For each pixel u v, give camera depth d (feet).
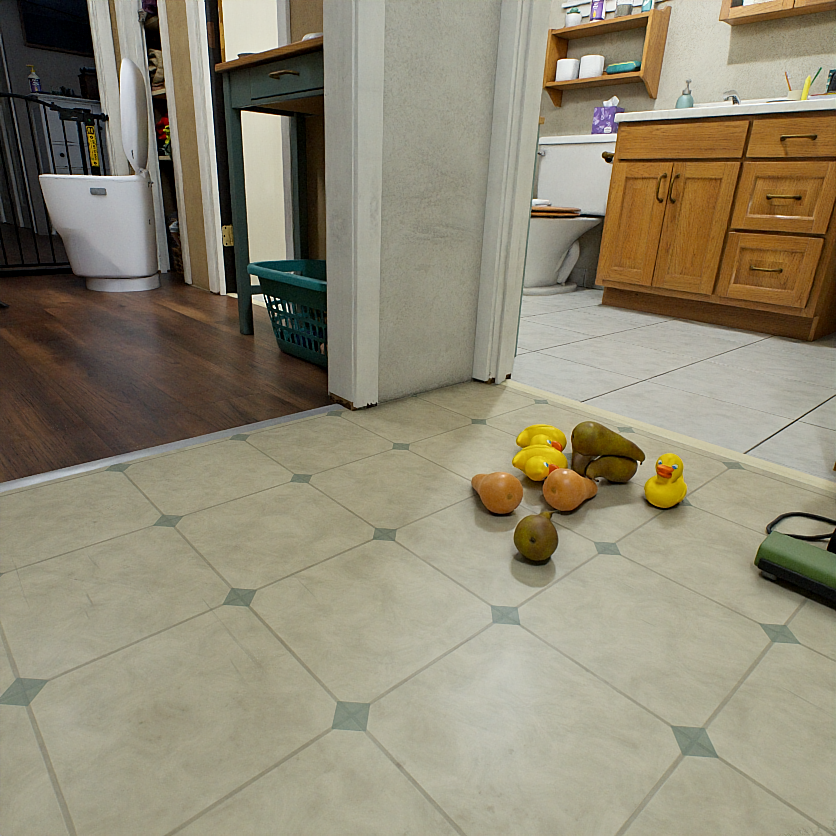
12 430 3.850
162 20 8.231
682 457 3.868
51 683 1.938
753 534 2.994
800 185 6.877
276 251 9.149
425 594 2.443
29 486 3.163
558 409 4.654
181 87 8.349
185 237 9.261
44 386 4.684
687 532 2.987
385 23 3.686
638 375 5.661
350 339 4.245
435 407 4.585
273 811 1.570
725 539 2.939
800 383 5.621
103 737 1.758
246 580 2.483
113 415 4.165
